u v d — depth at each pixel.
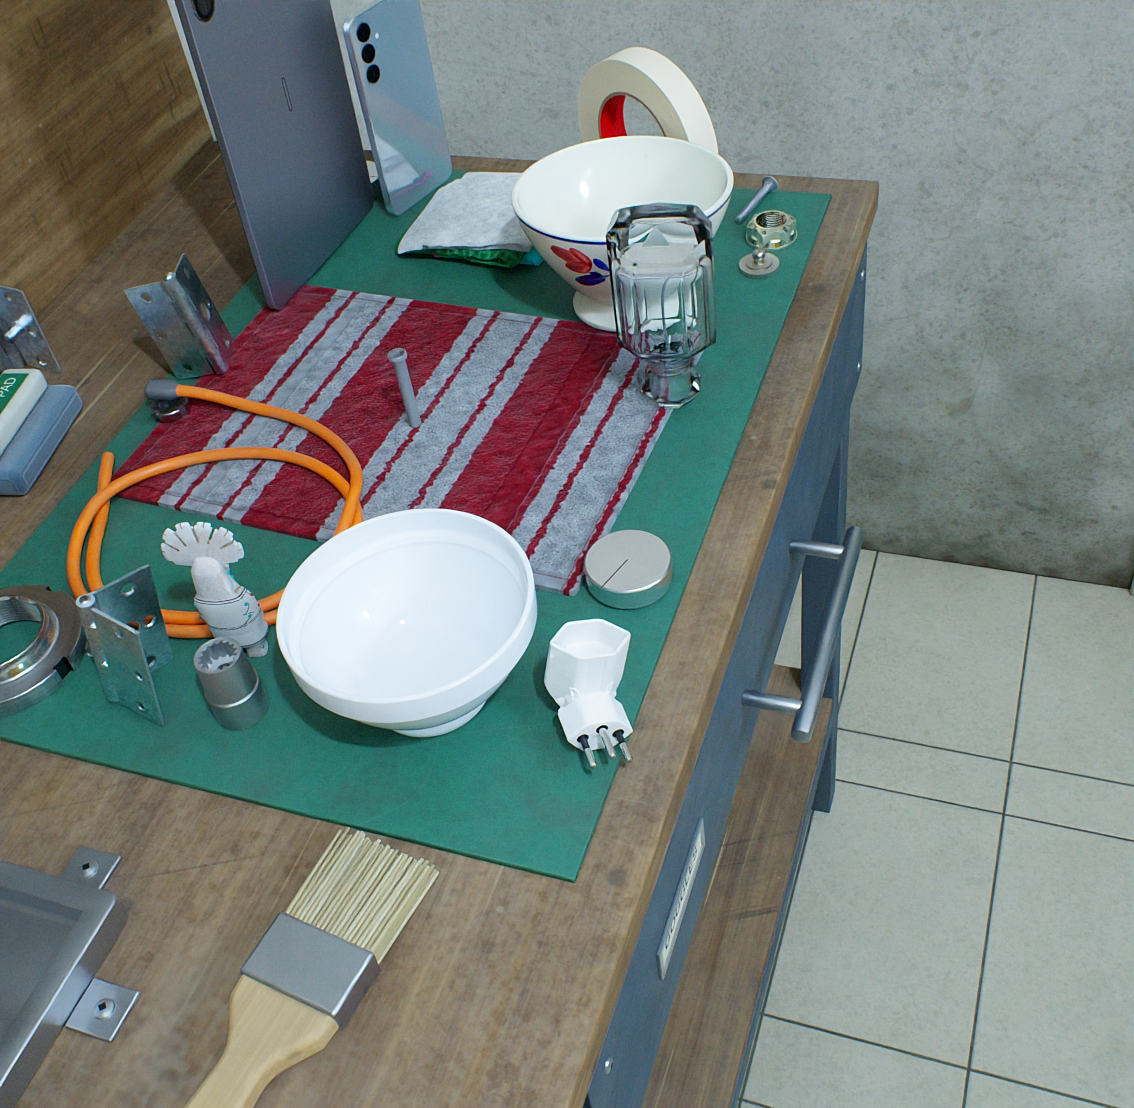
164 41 1.131
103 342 0.999
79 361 0.985
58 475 0.890
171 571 0.802
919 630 1.779
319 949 0.593
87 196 1.070
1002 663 1.722
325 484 0.835
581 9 1.457
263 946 0.597
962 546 1.831
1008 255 1.495
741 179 1.050
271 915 0.628
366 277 1.010
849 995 1.431
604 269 0.847
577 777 0.657
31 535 0.849
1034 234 1.466
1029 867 1.512
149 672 0.684
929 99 1.397
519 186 0.893
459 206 1.018
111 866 0.655
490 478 0.819
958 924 1.473
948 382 1.645
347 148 1.030
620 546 0.745
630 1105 0.669
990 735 1.645
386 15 0.978
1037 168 1.411
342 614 0.705
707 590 0.741
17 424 0.888
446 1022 0.578
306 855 0.649
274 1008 0.576
